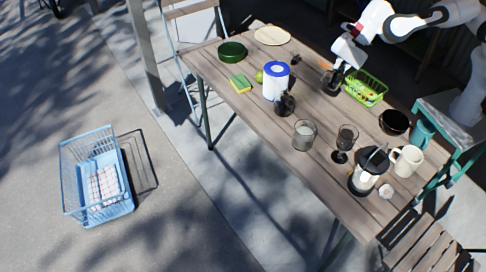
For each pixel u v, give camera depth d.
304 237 1.604
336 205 0.929
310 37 2.905
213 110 2.238
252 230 1.637
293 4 3.408
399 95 2.353
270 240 1.598
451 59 2.511
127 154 1.982
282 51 1.472
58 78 2.575
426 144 0.994
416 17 0.873
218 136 2.075
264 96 1.242
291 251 1.555
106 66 2.653
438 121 1.344
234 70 1.372
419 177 0.987
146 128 2.133
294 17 3.183
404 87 2.423
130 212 1.690
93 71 2.613
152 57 1.849
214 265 1.510
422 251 1.066
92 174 1.861
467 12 0.856
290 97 1.250
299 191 1.793
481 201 1.689
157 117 2.195
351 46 1.024
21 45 3.075
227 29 3.007
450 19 0.874
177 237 1.610
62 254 1.514
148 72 1.906
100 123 2.174
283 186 1.817
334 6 2.855
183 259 1.529
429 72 2.581
